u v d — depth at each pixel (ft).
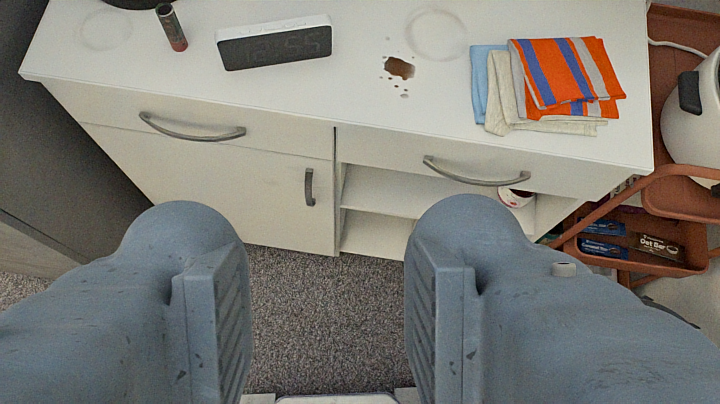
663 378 0.207
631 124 2.437
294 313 4.857
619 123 2.435
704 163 2.609
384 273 5.020
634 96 2.489
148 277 0.364
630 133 2.420
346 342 4.791
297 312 4.861
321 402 3.867
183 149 3.030
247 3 2.564
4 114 2.629
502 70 2.408
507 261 0.385
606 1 2.672
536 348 0.261
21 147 2.799
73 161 3.320
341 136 2.591
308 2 2.583
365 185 3.733
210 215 0.425
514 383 0.286
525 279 0.340
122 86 2.381
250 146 2.857
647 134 2.423
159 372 0.321
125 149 3.160
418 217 3.681
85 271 0.373
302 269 4.997
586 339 0.249
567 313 0.279
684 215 2.656
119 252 0.410
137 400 0.288
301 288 4.937
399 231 4.871
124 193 4.098
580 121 2.394
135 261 0.385
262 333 4.784
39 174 2.992
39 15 2.773
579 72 2.446
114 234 4.035
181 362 0.342
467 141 2.370
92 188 3.604
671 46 3.101
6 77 2.601
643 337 0.250
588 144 2.391
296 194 3.447
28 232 2.979
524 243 0.418
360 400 3.884
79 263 3.600
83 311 0.298
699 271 3.470
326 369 4.705
